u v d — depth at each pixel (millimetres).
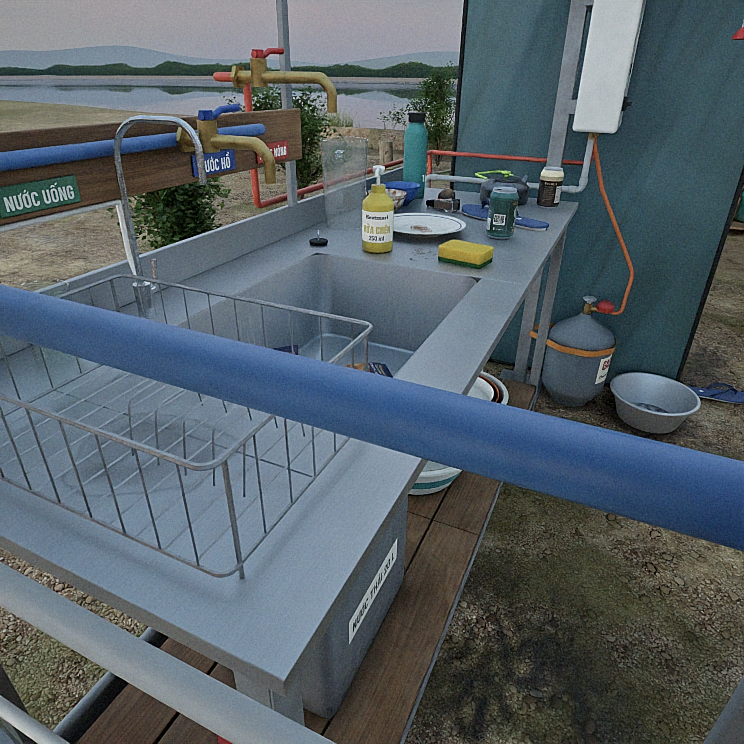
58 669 1252
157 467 545
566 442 139
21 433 593
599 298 2310
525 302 2246
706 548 1610
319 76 951
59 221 5112
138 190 864
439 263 1161
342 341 1260
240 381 176
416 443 154
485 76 2127
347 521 483
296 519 484
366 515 490
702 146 1925
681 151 1960
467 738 1133
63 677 1235
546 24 1964
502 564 1551
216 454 565
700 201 2000
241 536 465
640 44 1874
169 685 288
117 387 683
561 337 2172
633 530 1673
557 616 1400
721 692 1223
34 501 498
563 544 1620
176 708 286
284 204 5891
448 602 1230
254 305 1038
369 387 162
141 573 428
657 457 133
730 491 125
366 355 564
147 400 657
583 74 1703
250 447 577
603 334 2143
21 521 475
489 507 1511
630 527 1685
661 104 1922
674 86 1883
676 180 2005
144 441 553
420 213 1493
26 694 1198
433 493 1555
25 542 454
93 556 442
